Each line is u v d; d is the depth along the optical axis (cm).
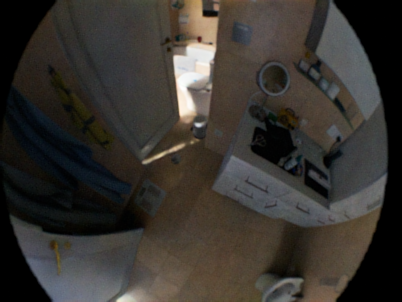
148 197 117.9
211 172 132.5
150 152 143.7
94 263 34.6
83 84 41.5
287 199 53.3
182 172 132.7
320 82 25.7
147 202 115.5
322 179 39.4
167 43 75.9
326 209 34.8
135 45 56.3
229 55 51.8
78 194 51.6
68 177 37.0
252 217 109.3
